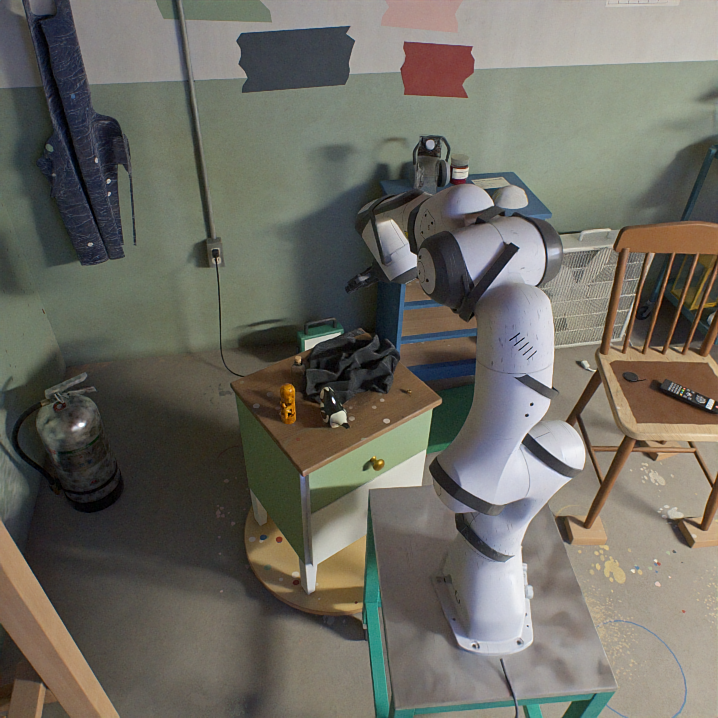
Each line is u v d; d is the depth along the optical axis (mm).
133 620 1780
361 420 1516
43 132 1996
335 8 1937
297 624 1782
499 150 2364
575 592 1181
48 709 1596
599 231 2425
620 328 2754
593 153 2455
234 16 1894
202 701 1619
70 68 1832
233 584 1871
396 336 2364
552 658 1086
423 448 1686
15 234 2185
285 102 2090
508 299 834
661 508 2116
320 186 2311
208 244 2314
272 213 2342
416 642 1102
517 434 892
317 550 1648
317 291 2614
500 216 940
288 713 1602
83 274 2346
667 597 1869
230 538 1992
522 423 887
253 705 1615
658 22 2170
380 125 2207
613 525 2060
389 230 1239
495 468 908
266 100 2073
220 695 1631
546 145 2390
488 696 1036
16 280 2143
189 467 2207
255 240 2401
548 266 892
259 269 2488
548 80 2225
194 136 2101
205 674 1671
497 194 2151
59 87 1829
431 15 2005
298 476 1456
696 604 1854
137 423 2363
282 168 2236
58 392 1803
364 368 1643
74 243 2145
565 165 2464
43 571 1889
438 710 1053
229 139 2132
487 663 1077
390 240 1241
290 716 1597
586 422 2419
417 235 1030
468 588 1092
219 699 1624
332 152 2236
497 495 926
